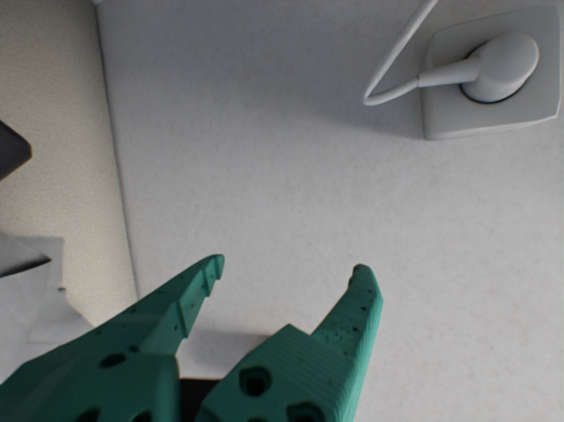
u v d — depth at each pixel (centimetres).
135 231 33.9
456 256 21.0
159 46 28.6
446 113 16.6
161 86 29.3
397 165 21.7
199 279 9.5
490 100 15.5
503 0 17.7
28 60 24.2
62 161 26.8
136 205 33.2
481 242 20.3
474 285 20.8
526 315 19.8
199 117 28.0
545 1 16.9
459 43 15.8
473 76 14.5
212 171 28.3
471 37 15.5
